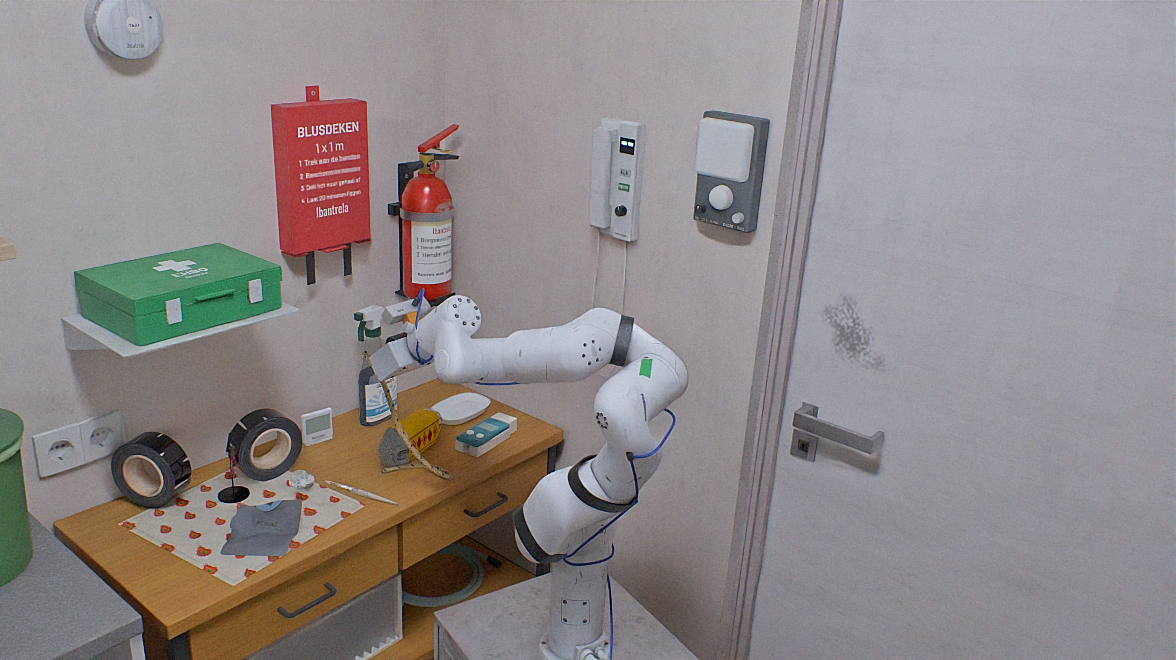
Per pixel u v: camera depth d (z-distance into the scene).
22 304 1.533
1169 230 1.332
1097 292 1.412
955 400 1.597
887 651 1.807
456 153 2.135
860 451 1.739
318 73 1.844
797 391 1.796
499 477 1.980
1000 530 1.601
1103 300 1.410
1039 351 1.488
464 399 2.193
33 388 1.583
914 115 1.525
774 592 1.950
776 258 1.701
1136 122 1.326
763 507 1.888
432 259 2.054
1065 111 1.381
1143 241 1.356
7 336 1.528
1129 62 1.314
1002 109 1.436
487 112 2.039
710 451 1.867
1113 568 1.495
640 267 1.869
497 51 1.977
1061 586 1.557
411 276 2.072
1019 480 1.559
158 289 1.505
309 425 1.955
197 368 1.814
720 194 1.644
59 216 1.540
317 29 1.816
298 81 1.815
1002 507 1.589
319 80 1.850
